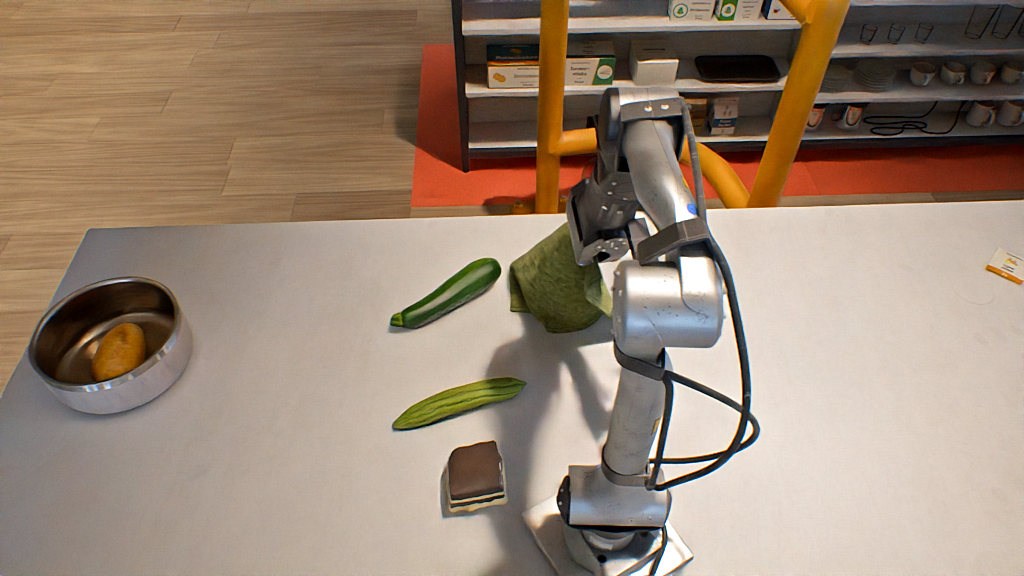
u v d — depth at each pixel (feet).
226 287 3.863
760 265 3.997
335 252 4.050
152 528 2.942
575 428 3.278
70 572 2.816
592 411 3.341
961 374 3.494
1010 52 8.340
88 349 3.544
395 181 9.117
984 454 3.194
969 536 2.935
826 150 9.615
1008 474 3.127
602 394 3.405
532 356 3.557
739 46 8.832
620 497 2.477
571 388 3.428
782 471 3.134
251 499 3.032
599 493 2.512
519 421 3.302
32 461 3.146
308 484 3.081
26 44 11.449
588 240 2.846
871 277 3.939
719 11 7.911
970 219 4.270
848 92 8.798
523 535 2.932
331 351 3.572
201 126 9.918
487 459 2.968
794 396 3.403
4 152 9.500
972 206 4.352
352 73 10.874
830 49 5.298
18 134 9.778
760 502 3.035
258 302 3.791
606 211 2.658
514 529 2.950
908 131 9.367
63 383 3.084
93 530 2.934
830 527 2.960
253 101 10.345
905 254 4.063
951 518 2.988
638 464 2.293
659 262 1.734
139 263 3.983
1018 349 3.601
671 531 2.903
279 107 10.243
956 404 3.375
